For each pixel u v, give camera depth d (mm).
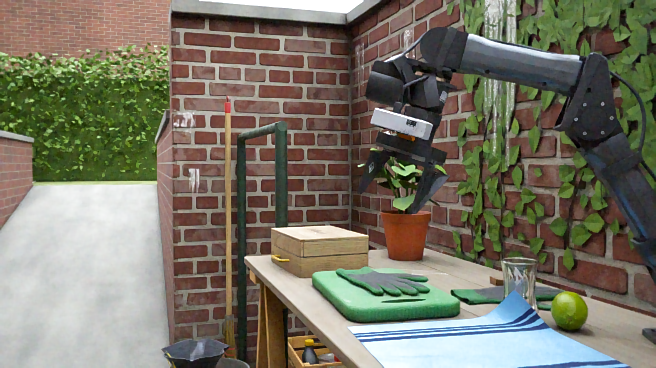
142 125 7685
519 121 1550
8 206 4939
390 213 1745
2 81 6966
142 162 7702
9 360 2840
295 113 2736
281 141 1811
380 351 848
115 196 5802
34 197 5587
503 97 1607
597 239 1284
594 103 823
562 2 1374
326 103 2785
